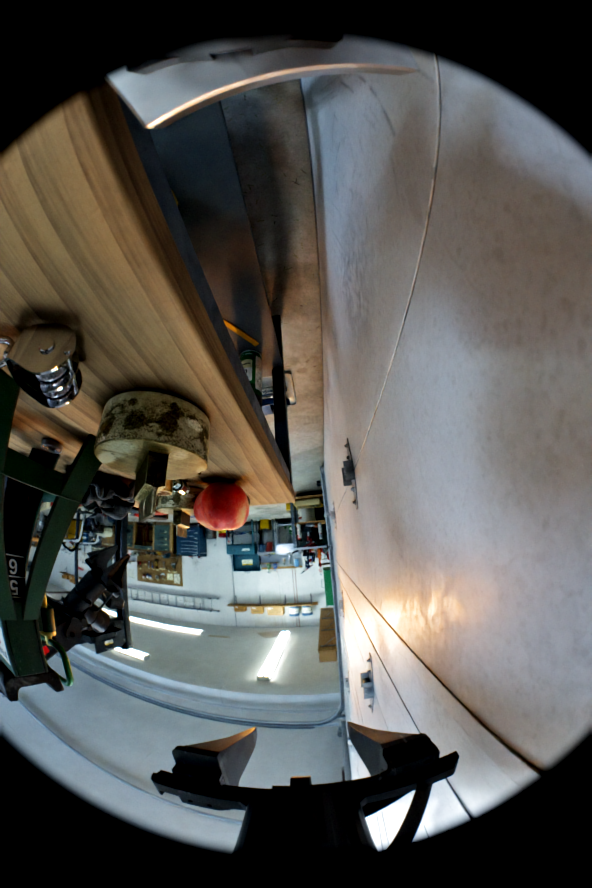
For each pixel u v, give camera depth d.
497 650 0.073
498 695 0.055
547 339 0.054
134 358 0.136
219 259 0.408
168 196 0.087
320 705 1.965
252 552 5.993
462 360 0.116
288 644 4.428
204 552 6.477
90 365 0.131
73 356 0.108
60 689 0.090
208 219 0.323
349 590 0.874
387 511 0.312
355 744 0.088
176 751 0.055
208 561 6.567
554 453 0.060
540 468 0.068
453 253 0.093
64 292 0.078
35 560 0.134
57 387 0.098
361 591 0.568
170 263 0.094
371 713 0.361
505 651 0.067
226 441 0.264
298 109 0.207
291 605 5.647
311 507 3.737
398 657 0.239
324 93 0.098
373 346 0.289
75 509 0.193
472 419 0.116
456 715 0.080
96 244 0.064
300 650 4.056
